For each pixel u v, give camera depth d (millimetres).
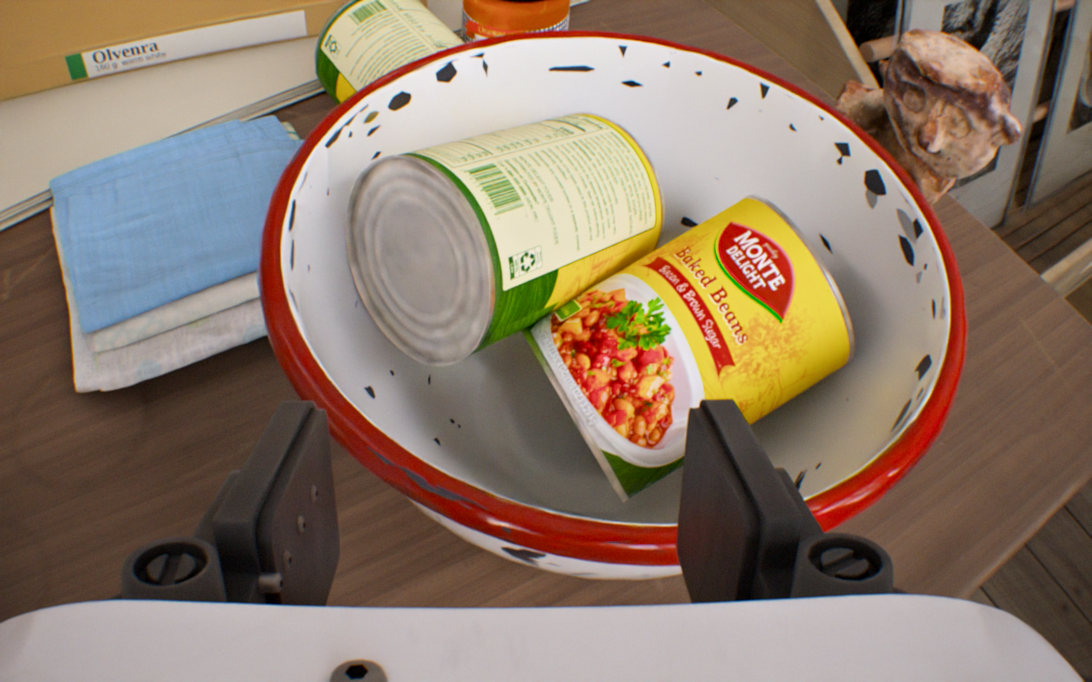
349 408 217
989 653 58
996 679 55
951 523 333
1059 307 422
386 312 314
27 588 290
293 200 272
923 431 222
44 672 56
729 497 111
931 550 324
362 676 56
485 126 358
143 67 505
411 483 206
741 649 61
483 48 335
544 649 61
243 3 513
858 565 95
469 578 310
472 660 60
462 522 204
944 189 382
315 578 124
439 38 415
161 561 95
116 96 486
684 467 140
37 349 366
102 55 487
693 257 292
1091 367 395
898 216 297
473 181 271
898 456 216
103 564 301
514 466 342
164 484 326
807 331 281
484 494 203
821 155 329
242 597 97
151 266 379
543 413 357
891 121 380
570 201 294
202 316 367
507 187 278
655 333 281
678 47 343
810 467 300
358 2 438
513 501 203
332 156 299
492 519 201
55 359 363
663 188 383
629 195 318
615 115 368
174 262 380
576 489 336
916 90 355
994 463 353
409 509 328
